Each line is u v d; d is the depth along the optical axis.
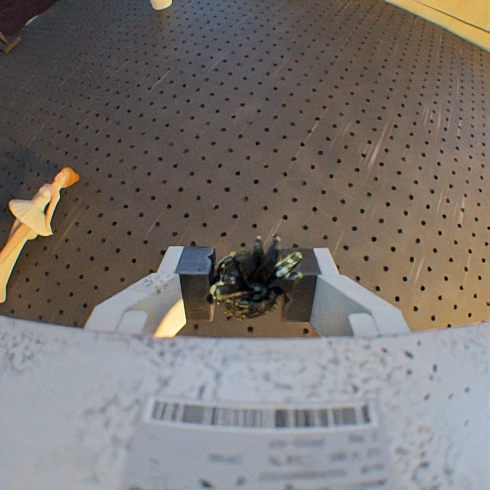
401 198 0.343
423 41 0.454
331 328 0.081
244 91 0.405
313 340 0.051
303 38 0.445
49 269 0.334
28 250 0.344
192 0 0.514
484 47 0.518
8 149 0.408
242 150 0.372
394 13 0.490
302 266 0.086
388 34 0.455
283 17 0.471
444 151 0.364
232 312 0.082
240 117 0.390
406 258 0.320
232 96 0.403
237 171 0.363
